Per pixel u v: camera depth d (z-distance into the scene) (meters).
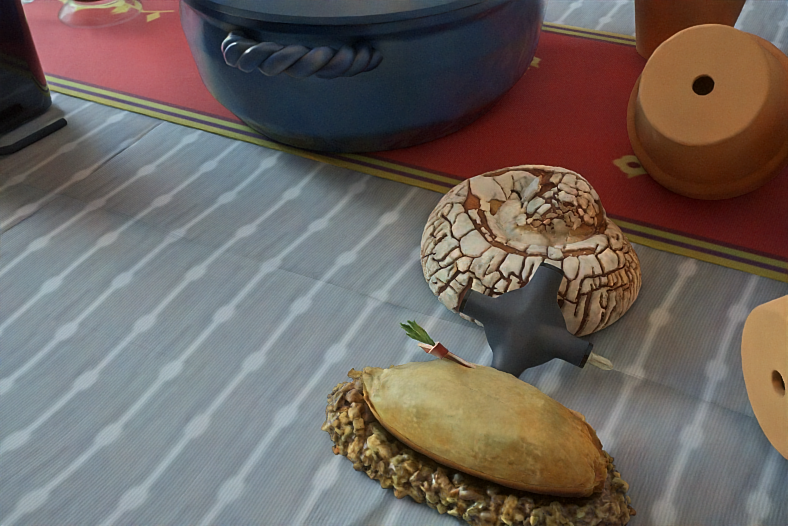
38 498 0.386
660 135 0.498
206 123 0.670
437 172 0.605
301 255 0.536
